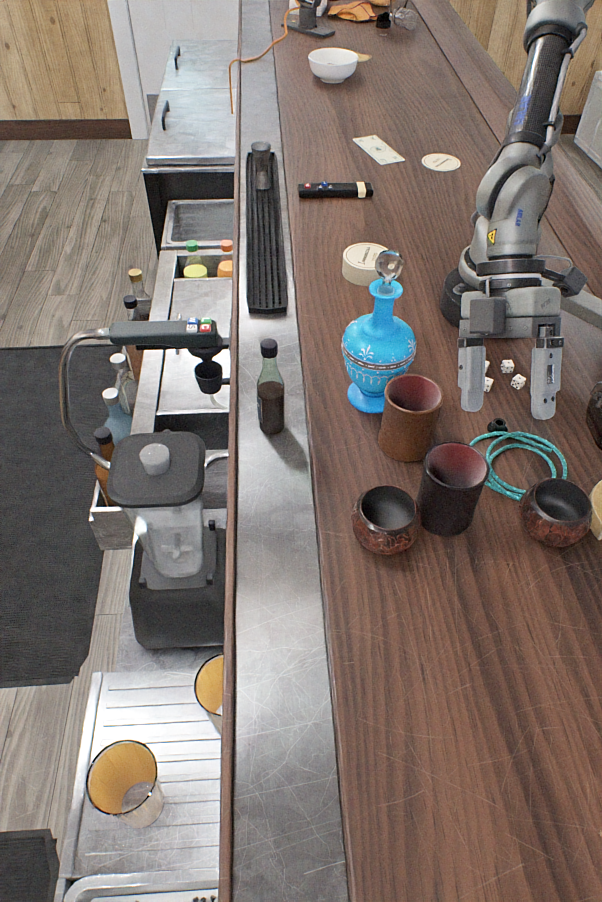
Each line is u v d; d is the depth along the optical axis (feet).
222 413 4.666
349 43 7.080
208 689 3.025
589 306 3.354
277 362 3.609
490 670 2.339
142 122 13.341
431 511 2.648
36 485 7.314
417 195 4.755
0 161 12.797
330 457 3.018
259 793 2.140
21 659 5.946
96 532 4.882
